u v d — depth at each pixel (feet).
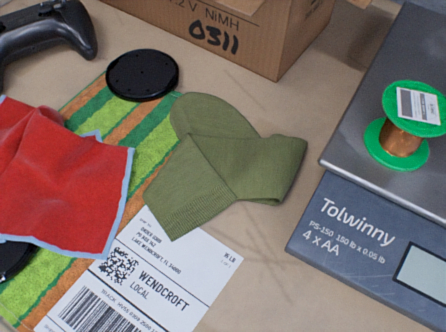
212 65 1.597
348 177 1.099
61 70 1.565
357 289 1.047
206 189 1.240
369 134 1.156
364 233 1.065
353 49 1.683
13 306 1.033
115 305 1.045
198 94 1.482
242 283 1.105
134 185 1.258
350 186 1.112
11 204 1.142
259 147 1.305
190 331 1.026
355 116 1.212
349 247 1.060
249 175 1.234
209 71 1.577
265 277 1.116
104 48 1.643
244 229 1.198
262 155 1.272
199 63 1.602
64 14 1.530
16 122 1.396
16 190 1.175
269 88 1.533
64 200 1.211
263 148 1.296
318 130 1.422
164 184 1.227
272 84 1.546
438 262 1.008
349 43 1.705
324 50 1.672
